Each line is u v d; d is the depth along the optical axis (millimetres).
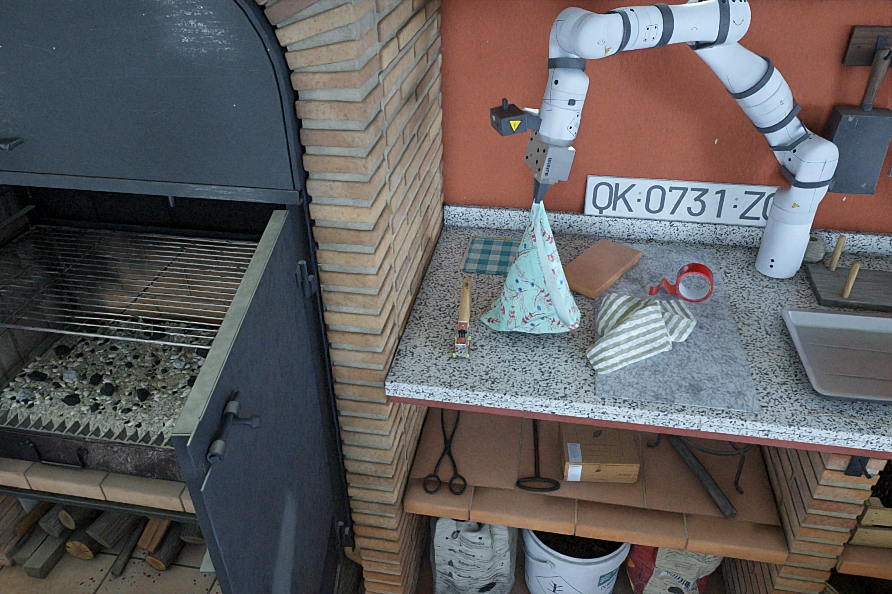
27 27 1053
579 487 1646
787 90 1361
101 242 1981
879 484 1555
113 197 1885
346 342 1316
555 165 1201
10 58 1088
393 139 1258
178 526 2080
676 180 1698
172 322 2108
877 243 1676
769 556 1501
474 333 1453
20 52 1079
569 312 1358
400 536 1657
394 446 1492
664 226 1750
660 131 1640
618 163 1702
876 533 1464
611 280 1584
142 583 1996
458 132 1731
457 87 1668
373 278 1222
